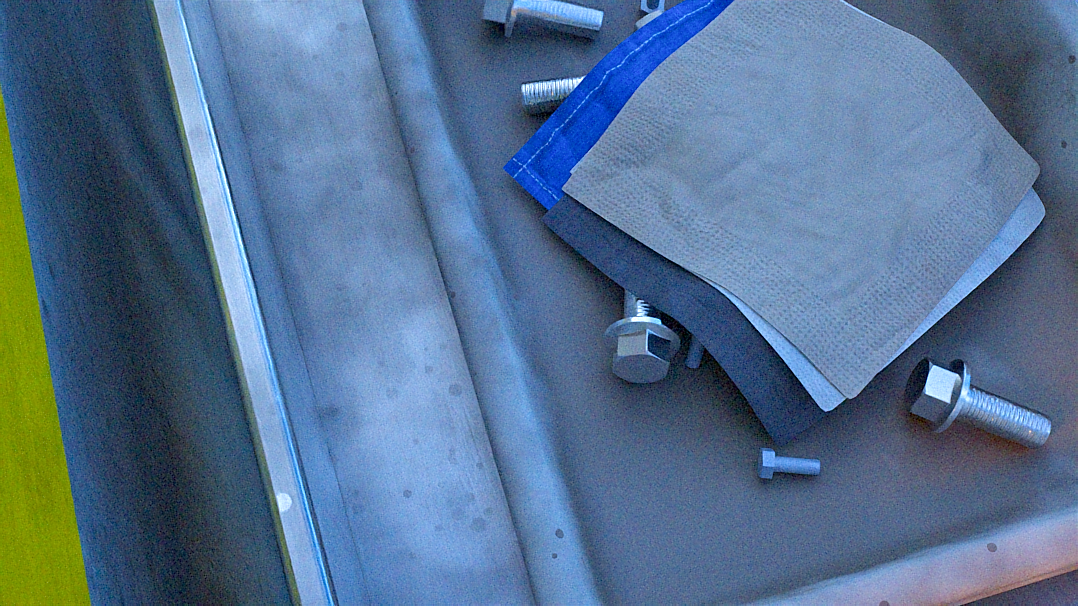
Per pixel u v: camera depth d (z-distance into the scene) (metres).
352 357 0.566
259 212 0.559
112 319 0.557
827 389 0.508
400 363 0.564
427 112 0.534
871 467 0.523
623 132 0.567
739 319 0.513
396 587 0.521
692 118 0.558
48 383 0.404
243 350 0.427
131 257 0.647
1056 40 0.554
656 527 0.513
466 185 0.541
